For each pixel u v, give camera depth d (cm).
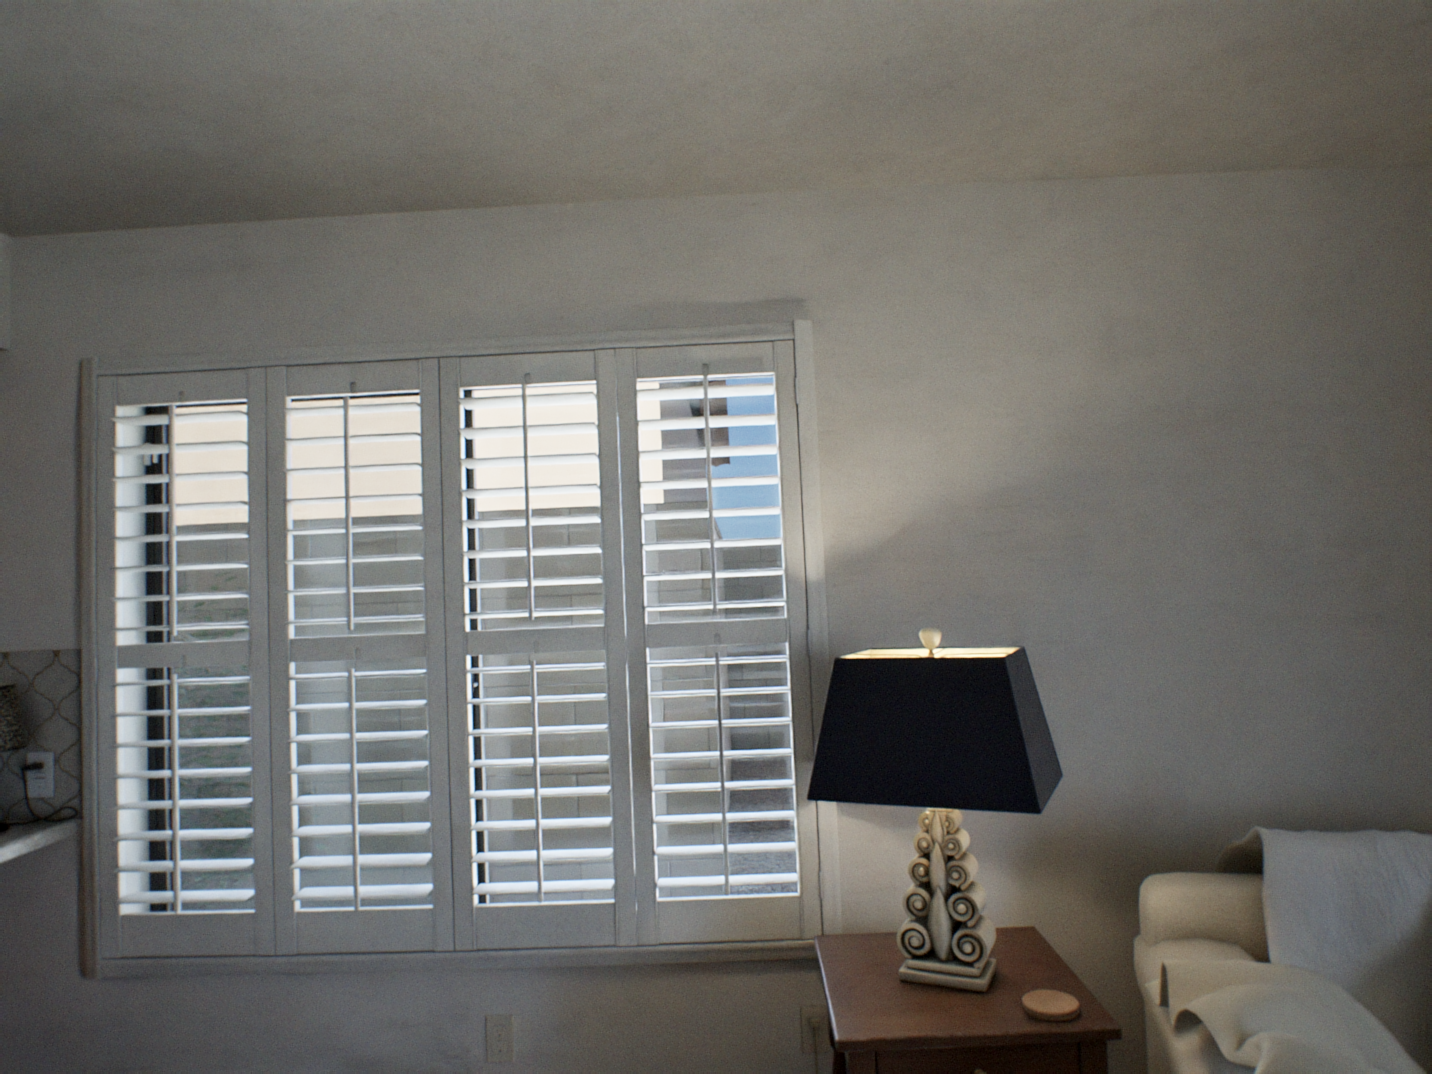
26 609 240.5
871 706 183.9
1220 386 237.3
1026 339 239.2
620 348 238.3
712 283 242.0
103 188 221.5
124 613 243.3
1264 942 192.8
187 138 200.0
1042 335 239.2
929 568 236.0
